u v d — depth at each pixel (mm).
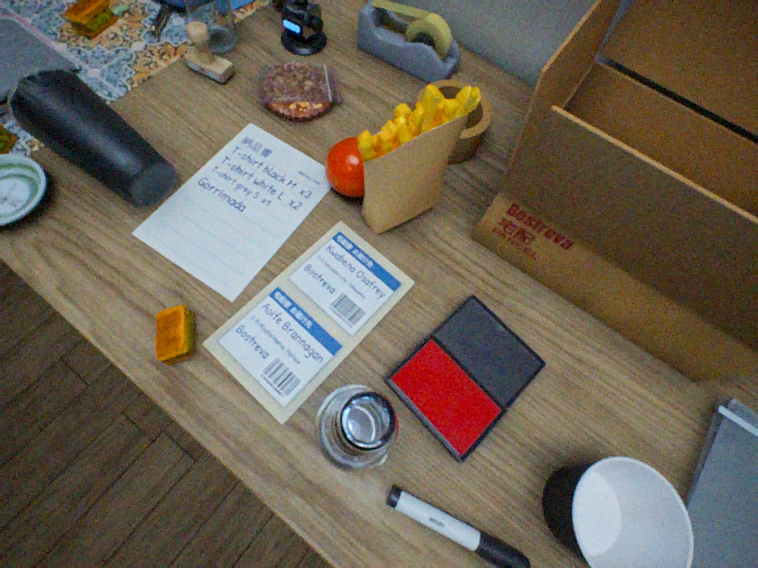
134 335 391
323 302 418
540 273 439
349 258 441
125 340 388
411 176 368
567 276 416
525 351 417
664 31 411
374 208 415
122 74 519
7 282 1219
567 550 351
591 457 384
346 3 616
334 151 425
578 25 298
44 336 1166
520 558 331
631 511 350
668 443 396
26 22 536
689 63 417
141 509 1021
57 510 1004
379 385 393
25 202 427
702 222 253
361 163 416
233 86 529
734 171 462
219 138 494
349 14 607
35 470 1034
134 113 497
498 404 386
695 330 365
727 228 244
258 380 381
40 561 962
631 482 343
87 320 393
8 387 1105
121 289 408
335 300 420
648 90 452
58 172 455
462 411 376
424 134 316
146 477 1049
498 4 532
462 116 328
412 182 378
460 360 407
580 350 426
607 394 410
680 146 476
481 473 370
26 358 1138
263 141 497
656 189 253
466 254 460
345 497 352
